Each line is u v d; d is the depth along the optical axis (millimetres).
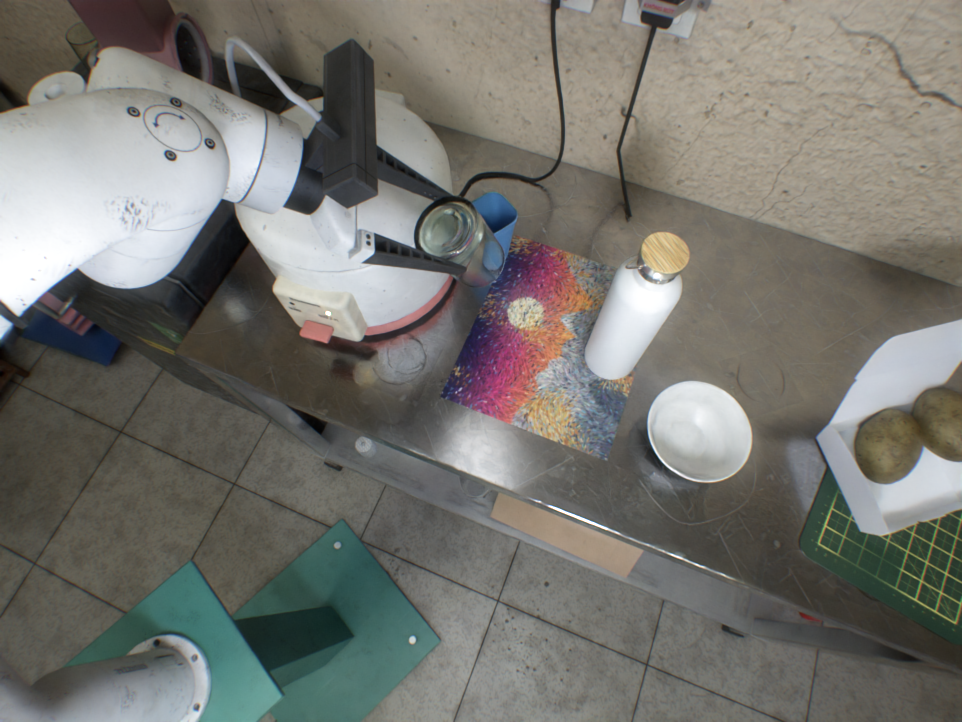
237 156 368
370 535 1422
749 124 710
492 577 1380
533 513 1186
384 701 1270
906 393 657
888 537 653
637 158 835
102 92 262
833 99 636
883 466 640
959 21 517
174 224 298
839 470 665
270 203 405
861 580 633
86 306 1011
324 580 1367
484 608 1351
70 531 1426
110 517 1441
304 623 1083
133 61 325
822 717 1248
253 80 921
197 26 716
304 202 423
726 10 597
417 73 853
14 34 1182
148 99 274
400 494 1464
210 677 643
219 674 647
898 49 561
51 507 1451
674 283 549
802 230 832
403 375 744
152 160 263
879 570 637
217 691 640
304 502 1457
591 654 1308
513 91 813
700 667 1294
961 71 554
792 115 675
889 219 751
